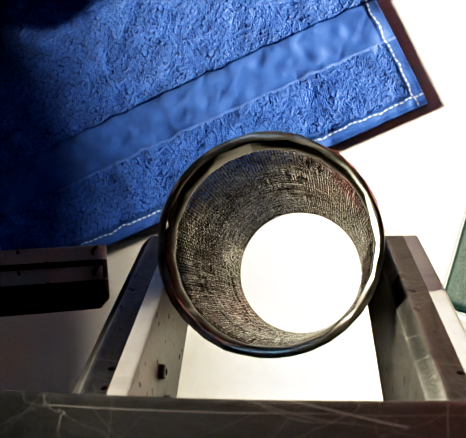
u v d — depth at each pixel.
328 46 0.290
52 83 0.307
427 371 0.079
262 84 0.292
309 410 0.058
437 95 0.285
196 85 0.296
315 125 0.287
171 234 0.108
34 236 0.300
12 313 0.111
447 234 0.278
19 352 0.299
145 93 0.299
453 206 0.279
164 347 0.101
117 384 0.078
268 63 0.293
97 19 0.307
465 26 0.286
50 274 0.113
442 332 0.086
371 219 0.098
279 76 0.291
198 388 0.286
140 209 0.294
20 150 0.305
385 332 0.106
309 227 0.287
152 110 0.298
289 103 0.290
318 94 0.288
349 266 0.282
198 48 0.298
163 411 0.059
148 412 0.059
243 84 0.293
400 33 0.290
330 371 0.279
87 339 0.295
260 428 0.057
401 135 0.285
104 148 0.299
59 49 0.309
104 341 0.087
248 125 0.291
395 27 0.291
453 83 0.284
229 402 0.060
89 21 0.308
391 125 0.286
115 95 0.301
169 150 0.295
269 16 0.295
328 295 0.282
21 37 0.312
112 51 0.304
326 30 0.290
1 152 0.307
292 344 0.110
